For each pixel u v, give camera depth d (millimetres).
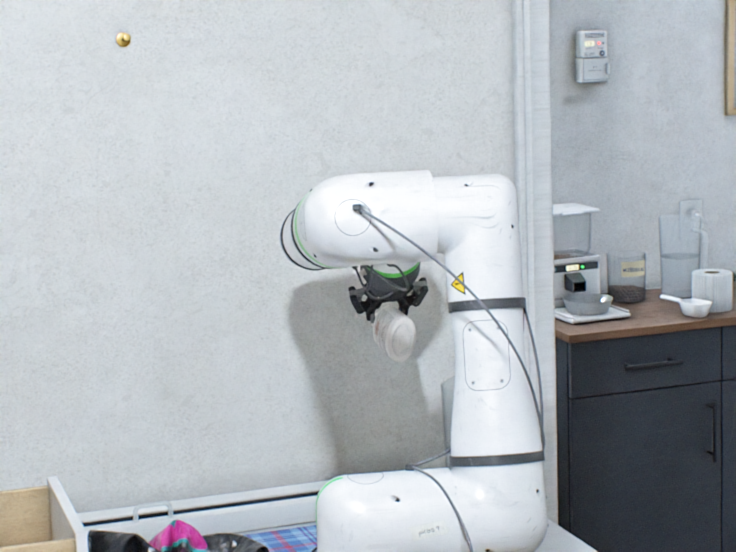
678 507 4929
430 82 3294
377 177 2475
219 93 3170
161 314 3198
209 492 3279
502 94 3344
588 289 5019
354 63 3242
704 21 5273
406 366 3367
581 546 3040
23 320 3120
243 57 3173
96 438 3195
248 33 3170
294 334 3285
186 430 3247
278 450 3310
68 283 3135
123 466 3219
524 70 3337
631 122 5247
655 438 4871
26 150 3076
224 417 3266
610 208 5268
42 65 3062
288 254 2880
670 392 4864
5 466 3149
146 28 3110
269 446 3303
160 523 3115
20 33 3042
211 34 3148
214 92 3166
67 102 3086
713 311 4940
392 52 3262
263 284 3251
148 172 3150
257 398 3281
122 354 3186
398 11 3253
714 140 5345
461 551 2447
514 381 2471
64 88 3080
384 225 2413
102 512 3166
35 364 3138
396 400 3371
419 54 3279
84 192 3119
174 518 3125
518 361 2482
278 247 3249
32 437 3157
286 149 3225
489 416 2455
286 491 3251
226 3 3149
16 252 3097
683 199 5342
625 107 5233
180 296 3204
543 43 3344
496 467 2446
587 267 5006
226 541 2991
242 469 3293
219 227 3208
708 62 5298
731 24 5274
